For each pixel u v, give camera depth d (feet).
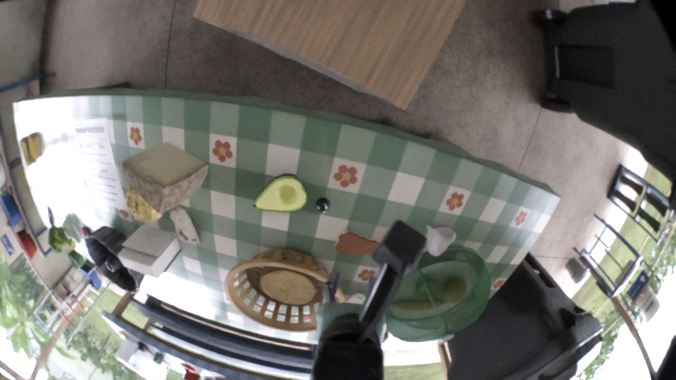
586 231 4.292
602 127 1.492
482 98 3.087
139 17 2.556
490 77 2.889
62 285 4.665
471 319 1.360
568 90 2.000
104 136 1.228
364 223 1.445
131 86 3.241
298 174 1.308
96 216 1.674
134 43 2.813
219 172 1.331
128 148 1.277
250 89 3.327
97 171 1.388
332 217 1.436
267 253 1.615
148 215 1.370
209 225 1.544
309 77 3.210
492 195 1.289
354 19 0.909
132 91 1.195
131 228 1.671
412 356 7.821
